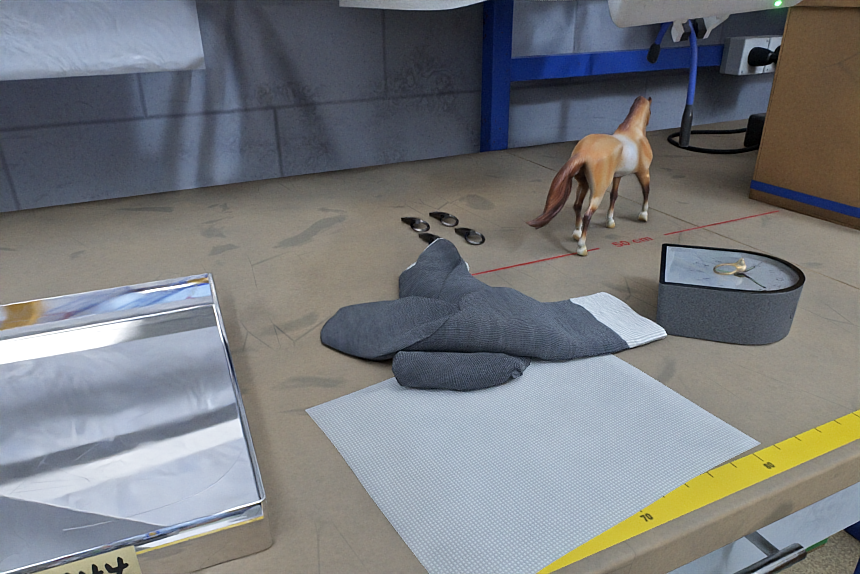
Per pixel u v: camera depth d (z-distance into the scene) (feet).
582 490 1.247
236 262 2.329
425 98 3.808
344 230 2.627
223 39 3.220
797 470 1.294
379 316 1.854
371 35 3.529
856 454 1.340
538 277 2.175
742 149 3.661
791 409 1.481
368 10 3.471
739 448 1.354
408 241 2.502
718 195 3.001
